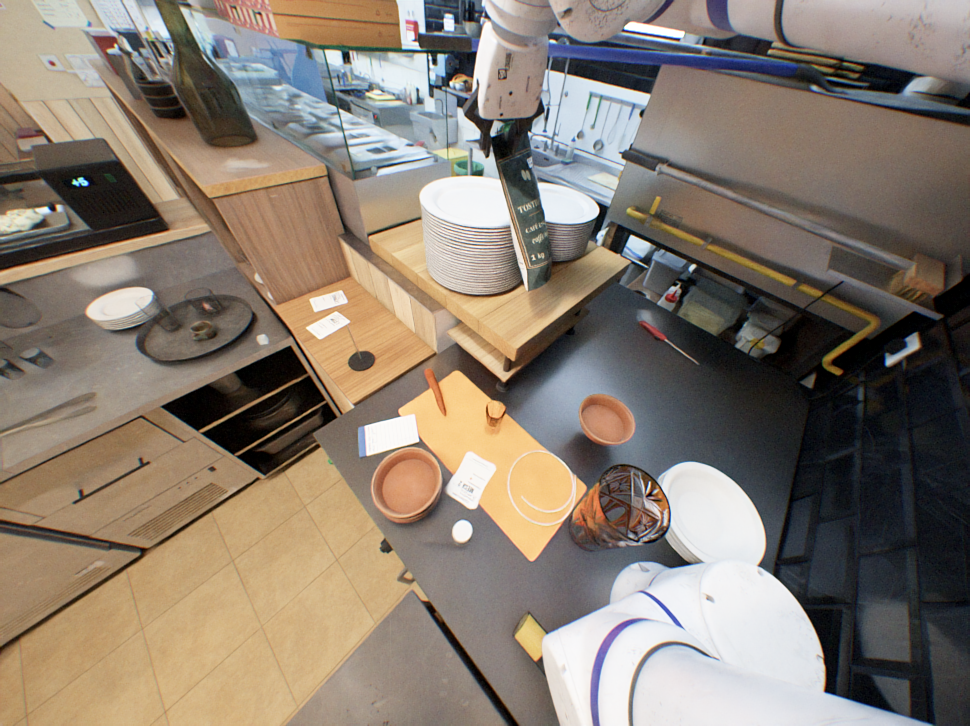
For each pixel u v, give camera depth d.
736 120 0.876
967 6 0.138
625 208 1.221
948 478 0.499
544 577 0.630
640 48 2.210
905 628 0.416
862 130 0.732
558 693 0.392
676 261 1.635
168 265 1.217
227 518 1.469
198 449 1.215
